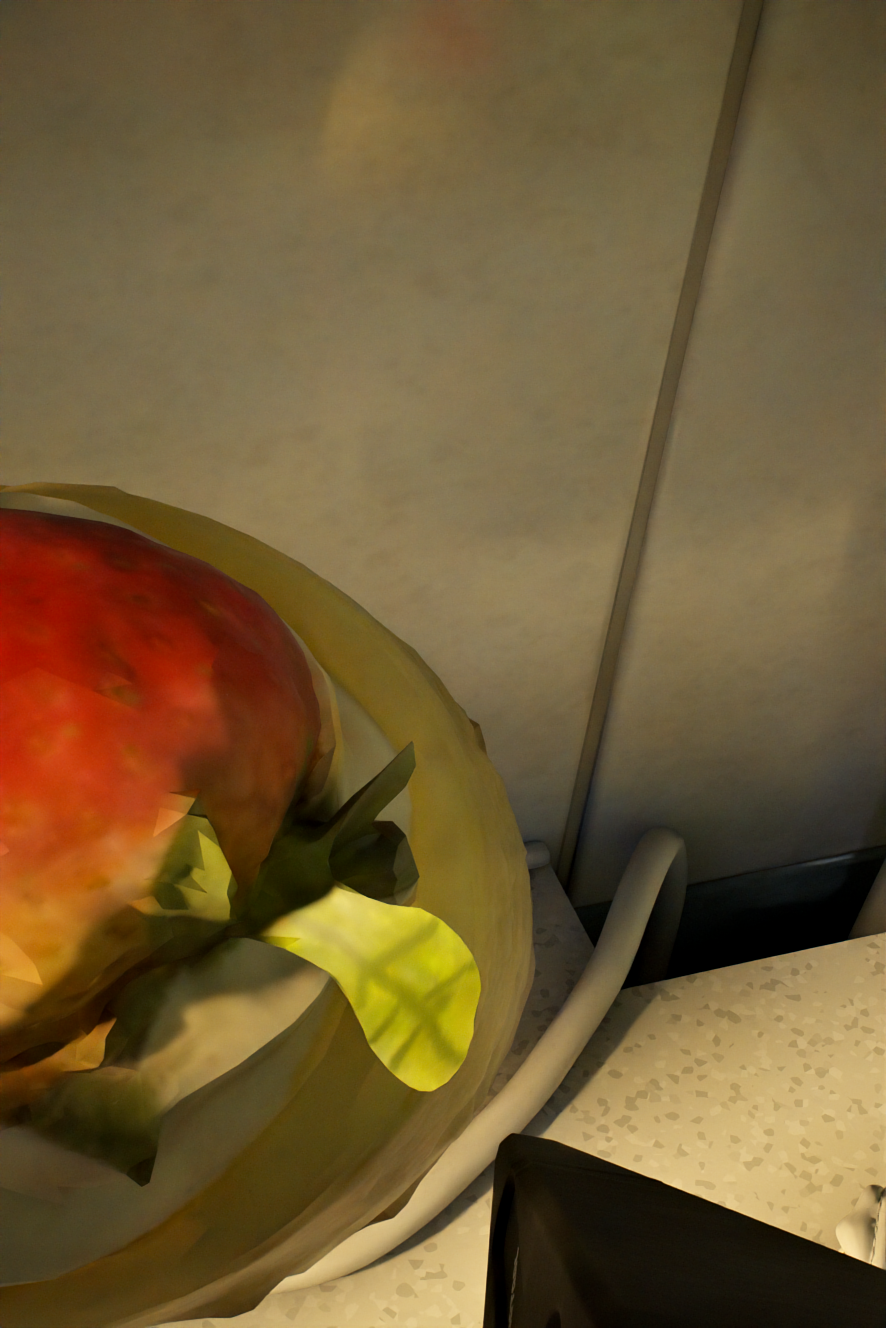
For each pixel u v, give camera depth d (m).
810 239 0.246
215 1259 0.116
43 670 0.096
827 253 0.250
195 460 0.245
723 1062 0.317
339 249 0.224
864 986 0.332
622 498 0.277
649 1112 0.309
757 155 0.232
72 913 0.095
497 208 0.226
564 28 0.208
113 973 0.102
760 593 0.308
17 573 0.101
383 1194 0.130
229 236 0.217
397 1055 0.095
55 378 0.227
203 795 0.098
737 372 0.263
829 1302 0.089
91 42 0.192
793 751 0.353
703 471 0.278
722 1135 0.306
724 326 0.255
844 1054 0.320
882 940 0.341
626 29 0.211
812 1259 0.101
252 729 0.100
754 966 0.334
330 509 0.260
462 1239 0.288
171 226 0.214
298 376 0.238
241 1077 0.112
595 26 0.209
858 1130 0.309
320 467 0.253
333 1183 0.117
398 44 0.203
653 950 0.384
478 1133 0.295
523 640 0.299
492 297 0.237
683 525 0.287
